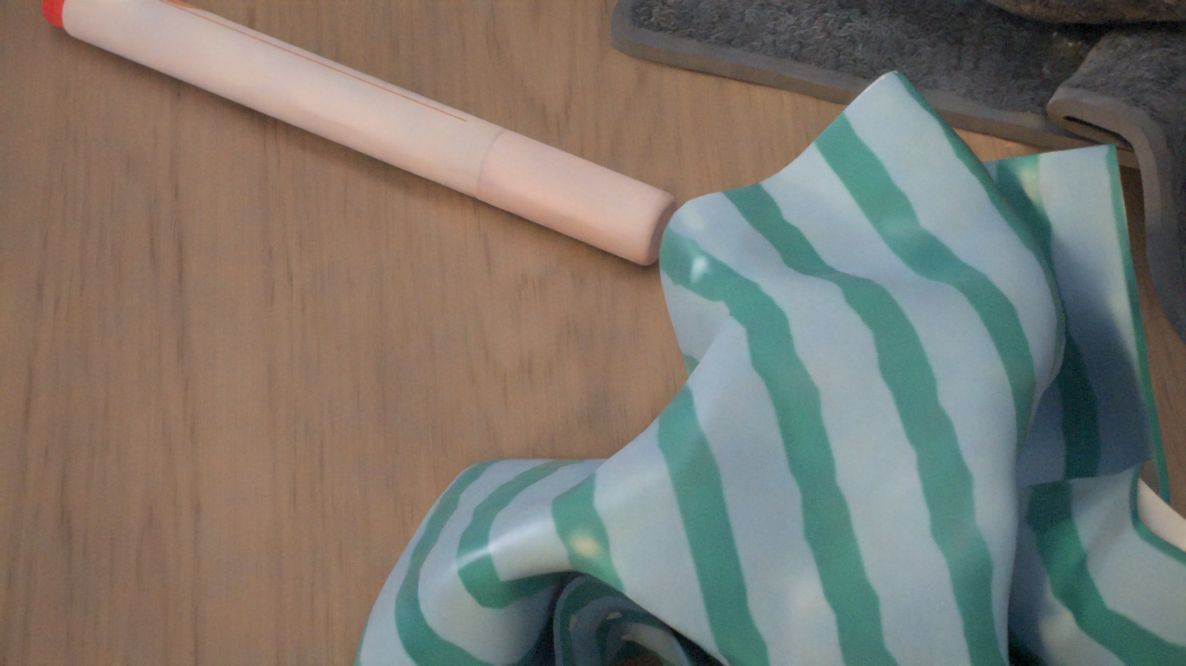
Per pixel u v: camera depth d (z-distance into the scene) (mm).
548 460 507
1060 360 485
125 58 617
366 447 546
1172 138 580
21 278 572
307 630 516
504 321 570
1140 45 605
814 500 450
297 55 597
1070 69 621
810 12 630
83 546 527
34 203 586
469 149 582
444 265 579
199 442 545
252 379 556
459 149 583
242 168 596
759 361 453
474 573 451
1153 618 440
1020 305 469
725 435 447
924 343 457
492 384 558
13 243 578
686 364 491
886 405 453
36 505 533
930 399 453
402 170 597
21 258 576
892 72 497
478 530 458
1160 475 525
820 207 495
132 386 554
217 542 529
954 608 438
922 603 438
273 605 520
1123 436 528
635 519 443
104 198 588
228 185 592
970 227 484
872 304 462
